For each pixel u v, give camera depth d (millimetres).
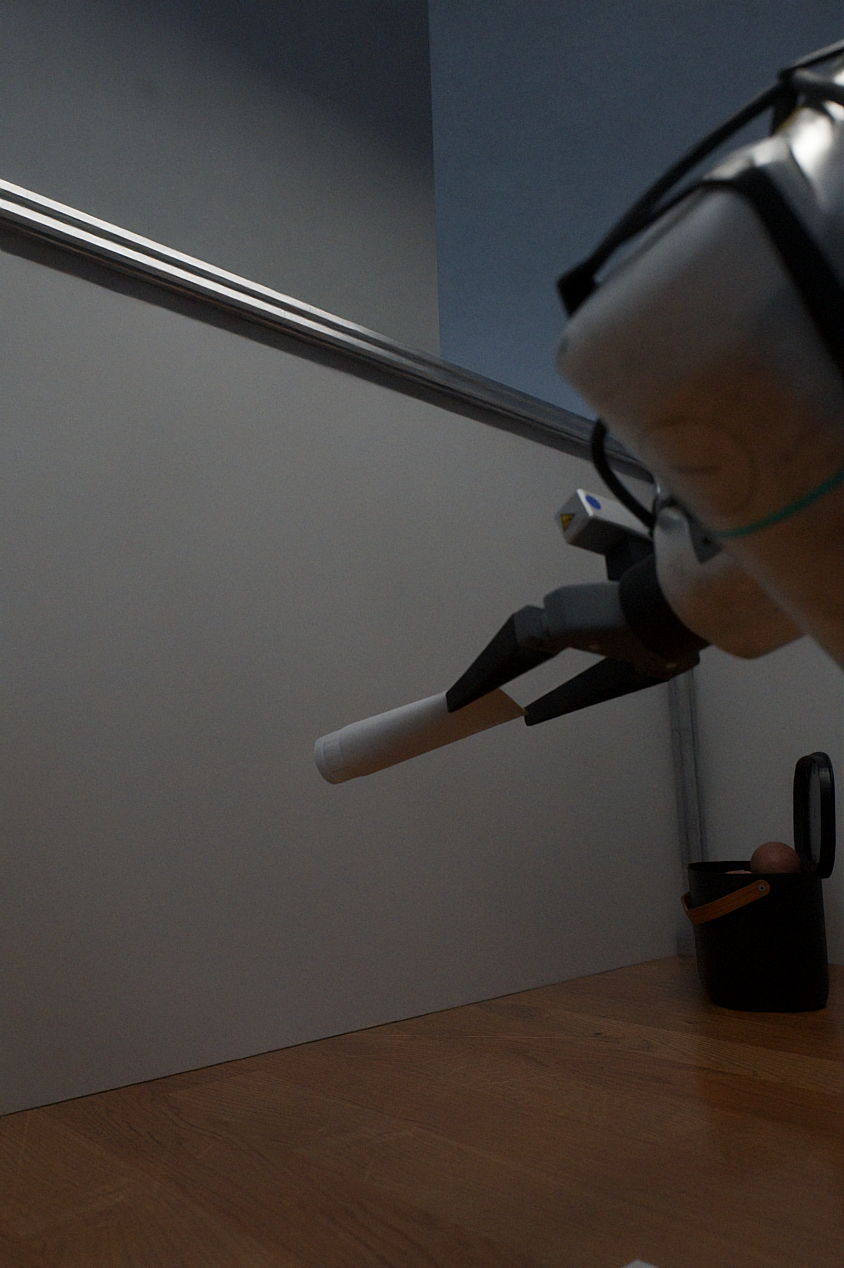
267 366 1016
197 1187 580
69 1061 767
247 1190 573
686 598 469
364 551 1071
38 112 952
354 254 1208
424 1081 784
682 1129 655
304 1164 612
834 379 289
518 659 561
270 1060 863
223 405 969
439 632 1133
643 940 1314
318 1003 937
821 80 336
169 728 873
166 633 885
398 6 1340
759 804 1354
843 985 1116
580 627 515
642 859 1341
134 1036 806
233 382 982
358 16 1282
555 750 1247
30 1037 750
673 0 1766
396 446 1131
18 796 772
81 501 848
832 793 1007
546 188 2301
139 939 823
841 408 291
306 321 1025
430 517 1153
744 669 1392
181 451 927
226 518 951
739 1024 944
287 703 967
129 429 892
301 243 1152
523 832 1180
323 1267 475
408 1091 759
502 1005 1063
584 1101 721
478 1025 972
